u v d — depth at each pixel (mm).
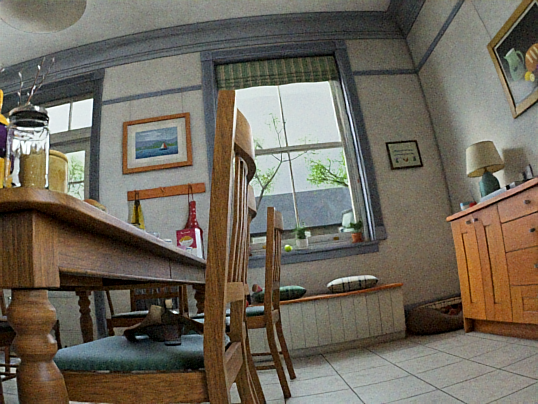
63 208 578
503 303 1887
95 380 616
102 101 3656
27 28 1426
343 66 3732
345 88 3692
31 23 1433
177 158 3512
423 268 3272
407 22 3640
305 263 3299
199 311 2336
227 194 703
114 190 3463
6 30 2994
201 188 3441
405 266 3280
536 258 1575
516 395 1033
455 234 2500
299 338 2723
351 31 3833
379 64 3762
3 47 3228
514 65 2091
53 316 557
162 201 3435
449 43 2941
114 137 3588
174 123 3595
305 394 1725
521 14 1857
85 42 3564
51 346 535
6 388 1770
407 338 2707
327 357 2563
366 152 3508
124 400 611
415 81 3718
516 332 1813
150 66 3773
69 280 1861
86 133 3745
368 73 3723
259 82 3790
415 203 3414
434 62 3306
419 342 2459
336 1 3488
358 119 3587
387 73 3727
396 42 3835
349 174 3617
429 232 3349
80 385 611
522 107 2086
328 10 3629
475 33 2496
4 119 655
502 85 2270
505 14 2050
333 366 2253
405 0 3438
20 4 1348
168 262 1490
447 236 3337
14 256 533
